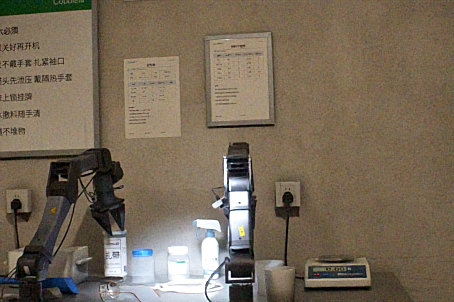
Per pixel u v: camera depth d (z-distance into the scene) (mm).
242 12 2611
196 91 2623
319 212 2552
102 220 2443
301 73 2576
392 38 2538
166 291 2200
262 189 2581
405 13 2535
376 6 2549
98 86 2656
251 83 2589
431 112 2513
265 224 2575
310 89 2570
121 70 2662
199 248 2603
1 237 2702
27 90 2692
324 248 2545
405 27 2534
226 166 2058
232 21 2614
